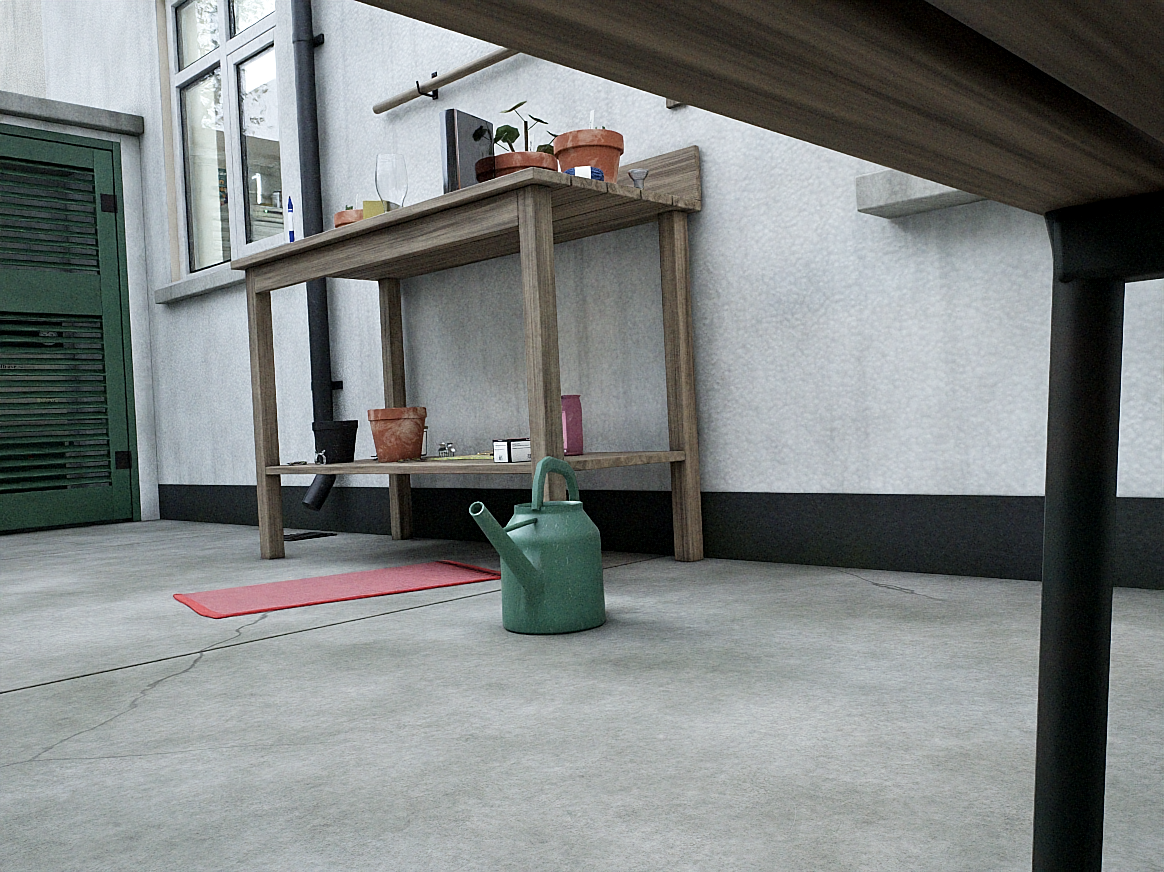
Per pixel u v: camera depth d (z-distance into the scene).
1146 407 1.740
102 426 4.404
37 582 2.584
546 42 0.202
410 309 3.191
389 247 2.362
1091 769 0.412
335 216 2.938
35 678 1.494
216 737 1.150
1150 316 1.729
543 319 2.024
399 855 0.804
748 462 2.320
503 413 2.905
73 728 1.217
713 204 2.357
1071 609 0.409
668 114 2.438
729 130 2.316
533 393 2.041
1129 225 0.386
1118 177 0.354
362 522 3.426
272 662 1.521
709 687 1.256
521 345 2.839
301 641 1.667
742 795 0.894
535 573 1.588
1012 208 1.882
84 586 2.465
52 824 0.908
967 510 1.963
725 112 0.255
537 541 1.619
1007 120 0.275
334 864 0.793
